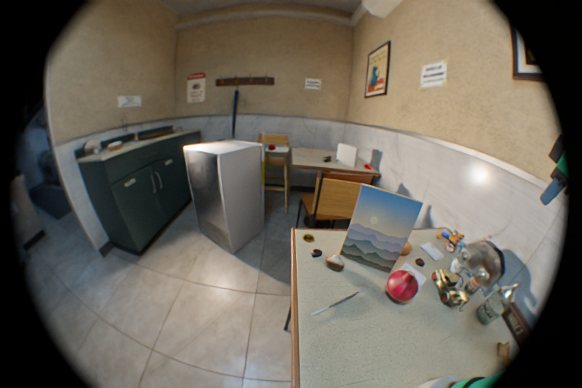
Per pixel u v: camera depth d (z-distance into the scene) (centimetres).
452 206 51.0
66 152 50.4
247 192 122.7
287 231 162.4
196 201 126.2
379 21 85.7
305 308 27.3
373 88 118.7
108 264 83.9
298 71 172.0
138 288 78.2
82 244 87.1
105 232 93.7
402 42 68.7
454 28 28.3
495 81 21.5
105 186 71.5
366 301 28.2
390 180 104.2
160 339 54.3
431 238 46.4
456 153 48.6
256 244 142.1
